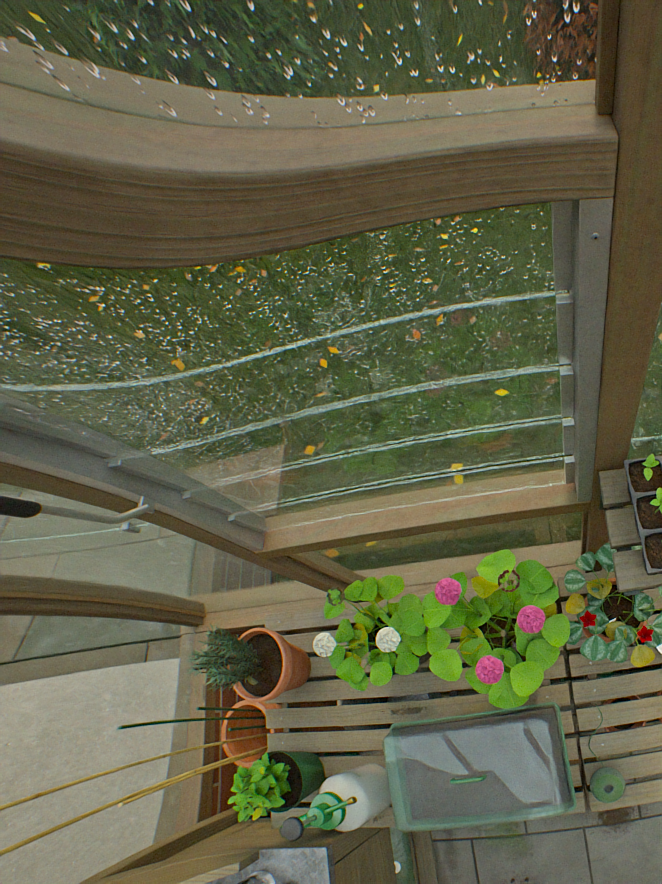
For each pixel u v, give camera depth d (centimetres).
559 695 92.0
